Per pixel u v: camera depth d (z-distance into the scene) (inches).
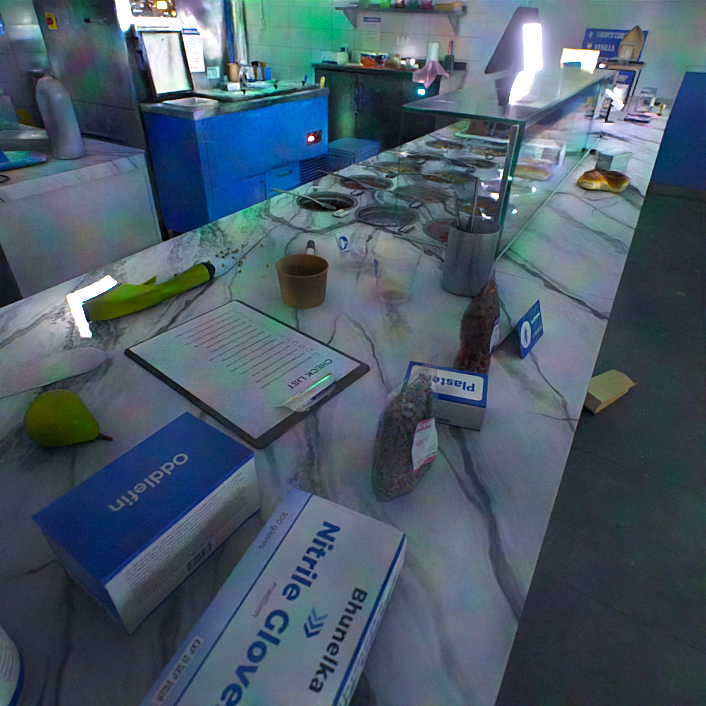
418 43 201.89
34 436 21.71
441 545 19.54
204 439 19.08
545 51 181.21
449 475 22.53
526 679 47.73
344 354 30.02
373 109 199.65
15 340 30.38
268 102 121.07
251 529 19.87
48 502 20.63
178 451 18.52
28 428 21.63
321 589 15.26
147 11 106.06
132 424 24.62
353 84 198.77
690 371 91.05
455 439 24.46
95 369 28.22
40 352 29.42
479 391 24.84
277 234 46.04
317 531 16.95
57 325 31.93
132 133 116.24
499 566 18.86
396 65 188.70
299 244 44.24
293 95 128.29
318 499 18.06
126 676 15.38
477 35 189.77
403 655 16.14
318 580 15.50
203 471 17.76
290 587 15.28
